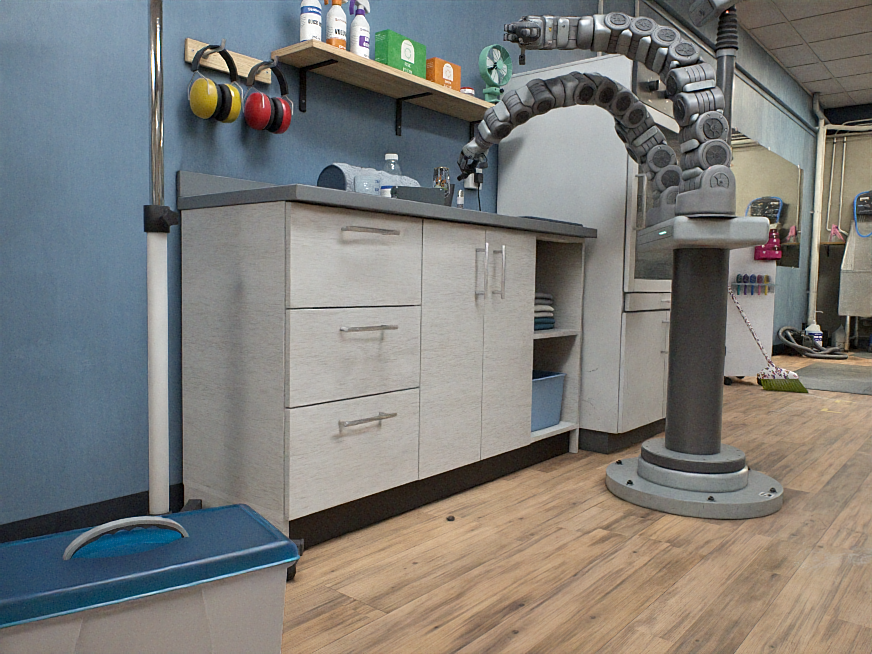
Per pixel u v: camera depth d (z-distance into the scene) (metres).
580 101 2.192
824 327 7.943
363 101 2.356
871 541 1.837
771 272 4.600
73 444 1.680
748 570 1.634
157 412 1.453
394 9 2.446
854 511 2.081
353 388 1.742
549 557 1.689
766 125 6.115
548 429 2.603
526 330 2.357
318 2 2.022
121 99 1.722
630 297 2.654
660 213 2.350
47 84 1.590
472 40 2.800
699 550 1.752
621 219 2.629
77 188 1.653
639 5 3.982
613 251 2.655
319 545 1.738
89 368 1.699
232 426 1.734
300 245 1.587
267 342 1.629
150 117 1.418
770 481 2.215
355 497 1.770
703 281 2.127
